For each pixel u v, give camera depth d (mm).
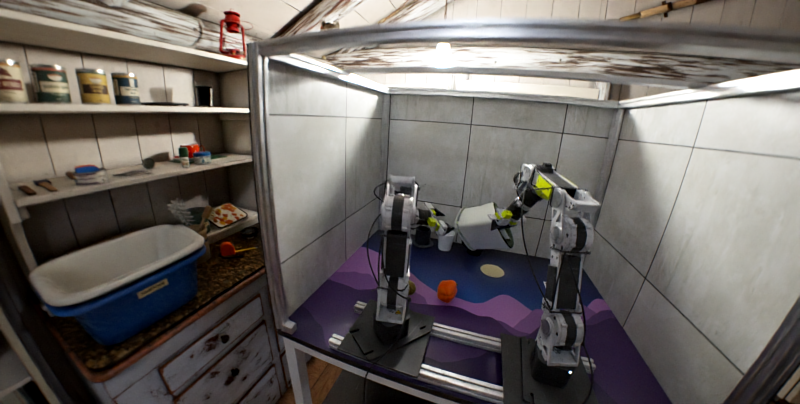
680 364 499
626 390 537
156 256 815
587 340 703
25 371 521
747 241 403
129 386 572
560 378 512
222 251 1029
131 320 578
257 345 1041
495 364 637
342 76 836
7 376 497
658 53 1295
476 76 1824
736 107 451
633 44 292
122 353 538
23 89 502
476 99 1152
